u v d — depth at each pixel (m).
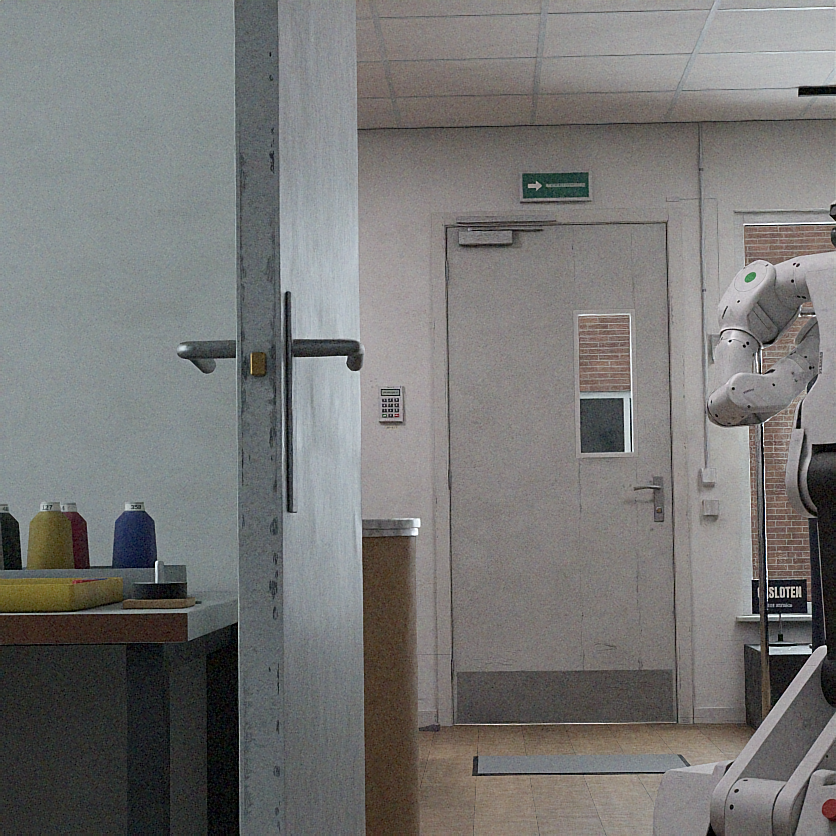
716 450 8.168
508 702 8.133
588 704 8.120
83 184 2.631
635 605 8.141
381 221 8.288
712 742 7.388
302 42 1.835
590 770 6.553
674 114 8.084
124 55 2.641
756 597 7.969
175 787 2.572
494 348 8.235
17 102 2.642
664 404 8.192
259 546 1.590
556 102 7.824
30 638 1.920
